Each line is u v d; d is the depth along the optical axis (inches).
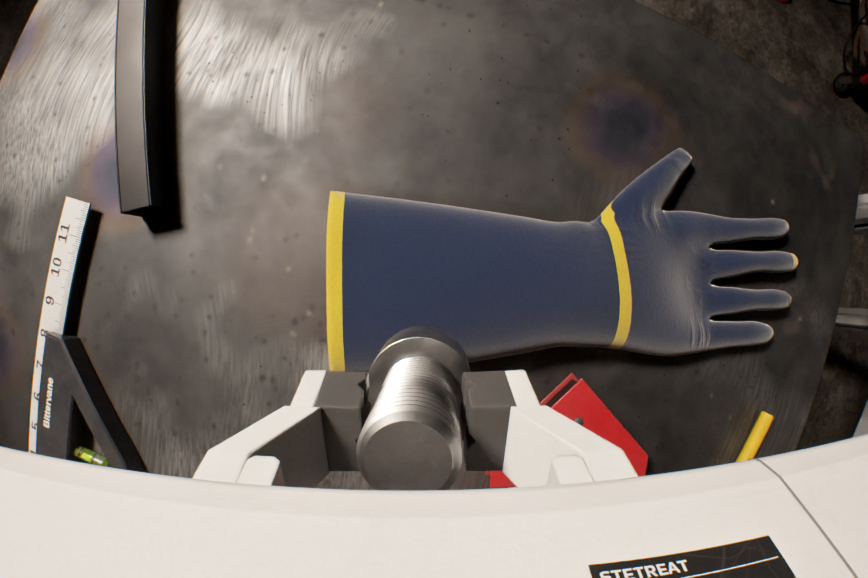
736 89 10.95
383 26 10.66
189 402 10.79
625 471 2.63
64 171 10.51
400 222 9.30
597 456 2.78
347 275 9.09
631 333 9.79
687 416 11.14
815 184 11.10
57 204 10.53
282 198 10.72
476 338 9.47
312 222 10.76
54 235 10.55
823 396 48.06
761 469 2.13
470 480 11.02
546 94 10.82
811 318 11.19
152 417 10.77
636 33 10.84
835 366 48.01
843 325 29.96
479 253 9.33
